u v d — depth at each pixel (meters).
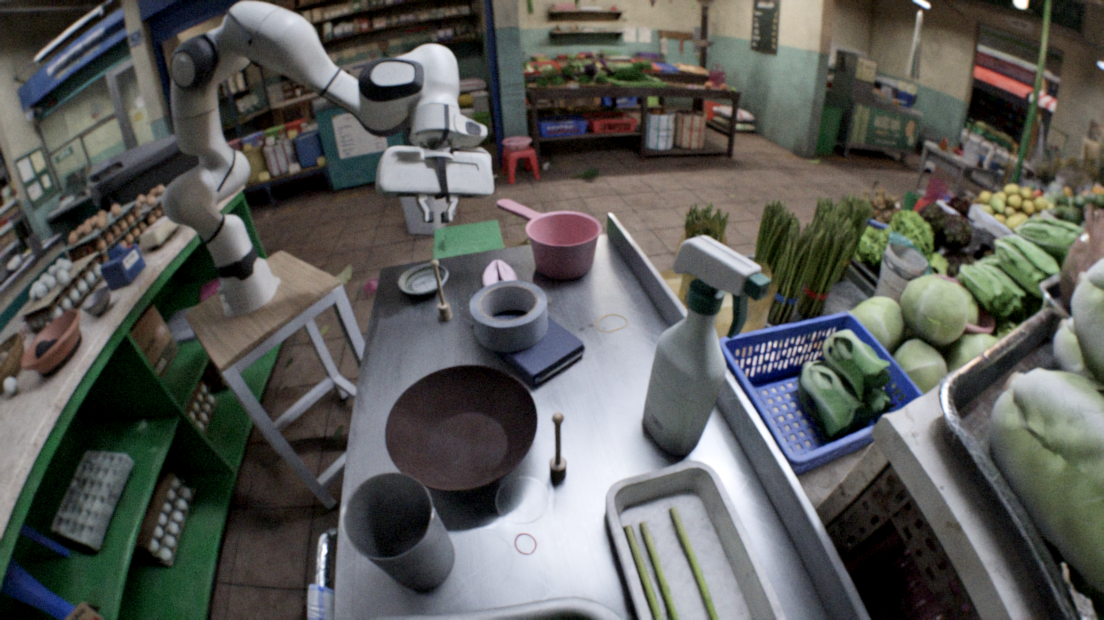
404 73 0.580
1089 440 0.094
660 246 2.370
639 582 0.311
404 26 4.531
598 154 3.829
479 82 4.826
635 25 4.990
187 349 1.211
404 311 0.705
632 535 0.370
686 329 0.375
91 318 0.712
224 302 0.940
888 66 5.033
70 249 0.846
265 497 1.192
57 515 0.546
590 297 0.705
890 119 3.701
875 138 3.856
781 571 0.320
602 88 3.181
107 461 0.734
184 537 0.930
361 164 3.437
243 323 0.872
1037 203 0.943
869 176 3.569
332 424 1.466
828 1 2.755
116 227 0.966
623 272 0.760
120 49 2.250
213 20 3.011
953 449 0.228
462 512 0.414
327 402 1.556
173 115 0.581
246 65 0.618
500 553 0.375
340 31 4.199
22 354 0.552
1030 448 0.146
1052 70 2.302
